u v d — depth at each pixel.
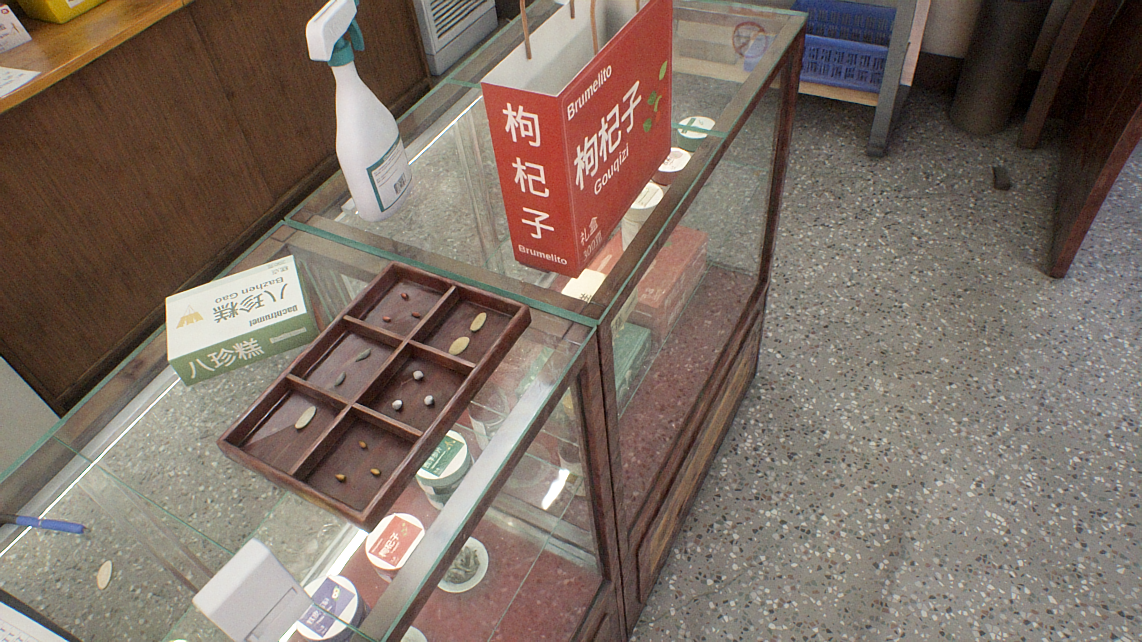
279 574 0.597
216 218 2.393
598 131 0.818
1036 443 1.765
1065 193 2.209
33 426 1.880
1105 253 2.155
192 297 0.875
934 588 1.564
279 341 0.848
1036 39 2.364
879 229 2.327
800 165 2.587
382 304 0.890
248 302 0.858
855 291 2.162
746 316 1.657
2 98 1.714
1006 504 1.671
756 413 1.915
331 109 2.701
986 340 1.990
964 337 2.006
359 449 0.750
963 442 1.792
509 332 0.810
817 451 1.821
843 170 2.543
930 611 1.533
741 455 1.836
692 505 1.756
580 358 0.828
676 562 1.670
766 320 2.124
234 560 0.574
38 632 0.650
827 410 1.898
